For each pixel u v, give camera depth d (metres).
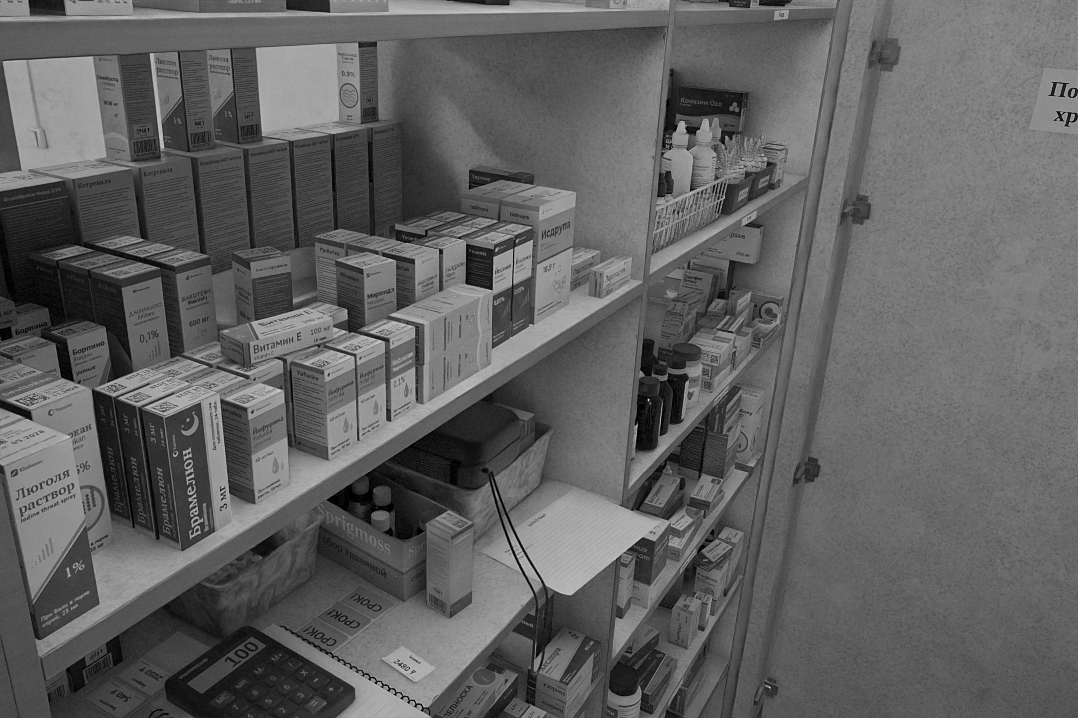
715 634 2.185
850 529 2.155
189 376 0.618
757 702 2.356
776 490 2.115
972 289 1.852
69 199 0.805
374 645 0.933
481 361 0.821
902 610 2.156
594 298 1.026
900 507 2.076
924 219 1.854
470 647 0.937
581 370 1.178
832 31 1.630
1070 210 1.722
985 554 2.014
